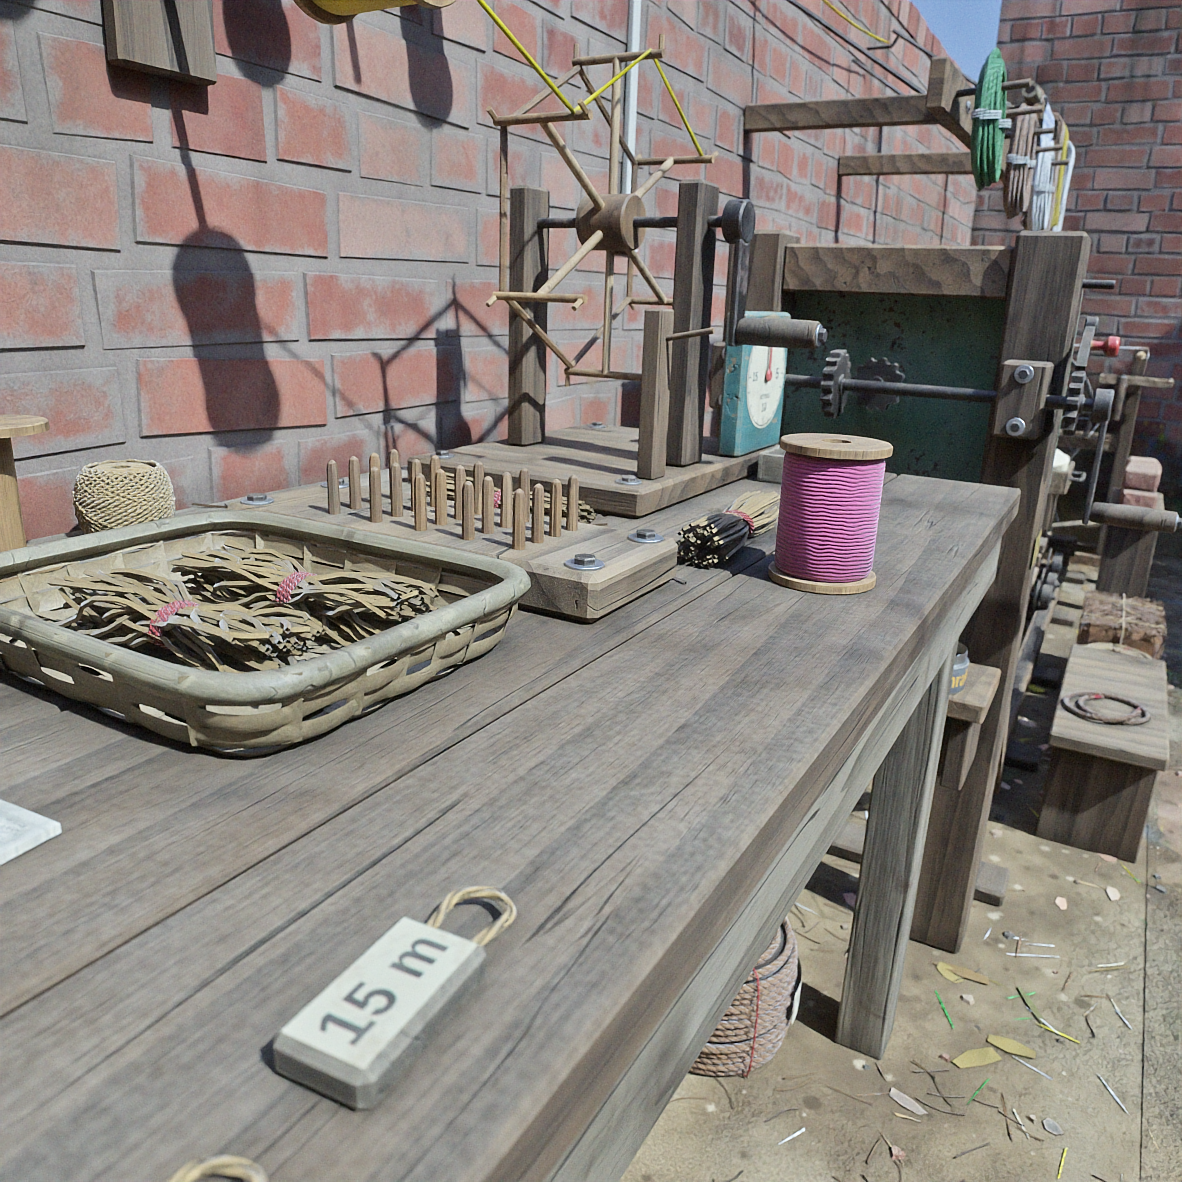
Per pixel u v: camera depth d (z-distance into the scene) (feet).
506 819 1.257
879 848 4.062
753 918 1.465
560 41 4.317
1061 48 12.963
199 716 1.344
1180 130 12.508
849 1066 4.291
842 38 5.830
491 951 1.001
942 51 10.680
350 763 1.390
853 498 2.233
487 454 3.534
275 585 1.905
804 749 1.487
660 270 5.591
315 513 2.437
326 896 1.081
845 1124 3.978
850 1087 4.172
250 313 3.110
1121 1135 3.946
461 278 4.030
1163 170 12.720
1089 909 5.492
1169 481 13.600
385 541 2.073
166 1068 0.830
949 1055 4.370
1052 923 5.356
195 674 1.310
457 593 1.998
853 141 8.376
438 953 0.927
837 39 7.545
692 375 3.305
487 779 1.360
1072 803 6.075
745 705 1.644
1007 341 4.203
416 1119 0.790
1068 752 6.011
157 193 2.738
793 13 6.665
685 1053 1.283
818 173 7.704
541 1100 0.823
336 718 1.448
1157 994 4.793
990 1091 4.167
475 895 1.057
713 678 1.757
